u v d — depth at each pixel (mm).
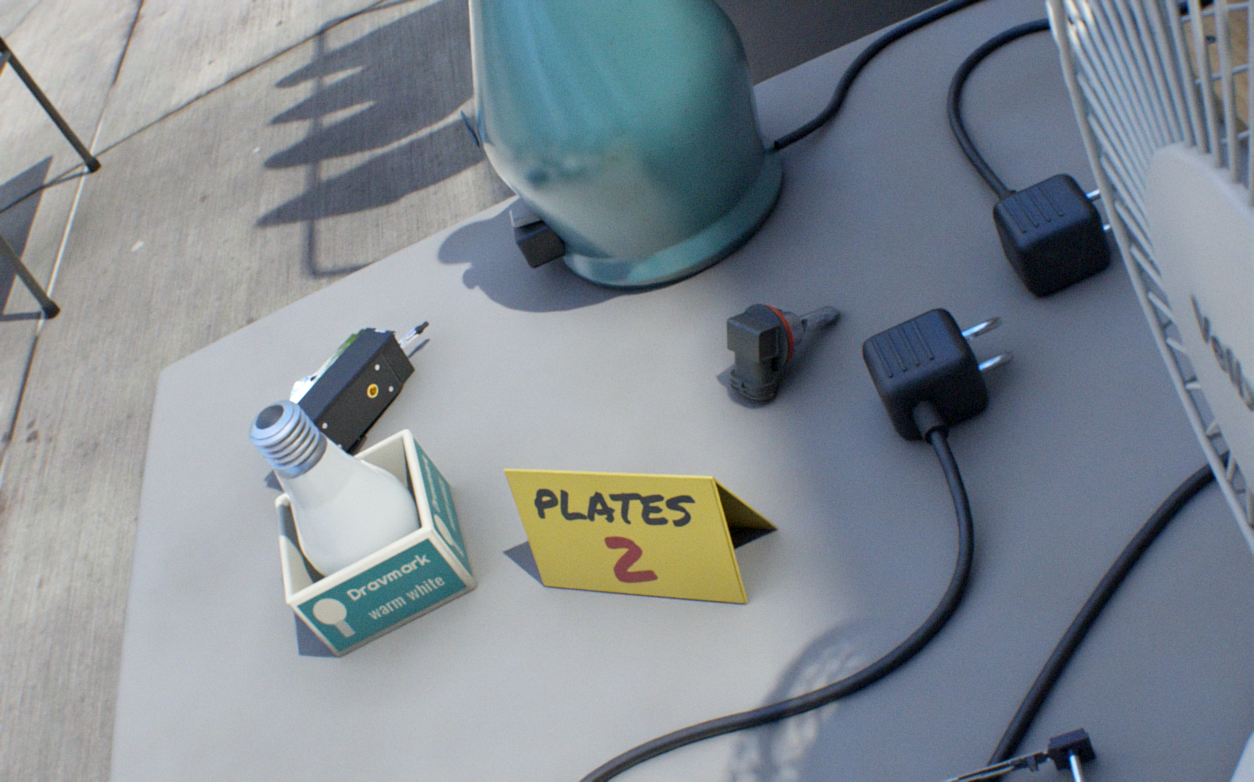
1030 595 526
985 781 473
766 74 1100
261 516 756
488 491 695
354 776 599
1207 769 445
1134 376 579
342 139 2801
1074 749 457
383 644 650
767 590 582
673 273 743
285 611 694
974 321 641
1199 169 198
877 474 601
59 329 2763
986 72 772
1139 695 477
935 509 575
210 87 3334
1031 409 590
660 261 742
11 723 1942
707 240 738
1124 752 464
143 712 683
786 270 721
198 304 2572
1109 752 466
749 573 592
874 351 601
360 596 636
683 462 654
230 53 3444
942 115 760
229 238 2706
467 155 2535
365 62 3029
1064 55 267
